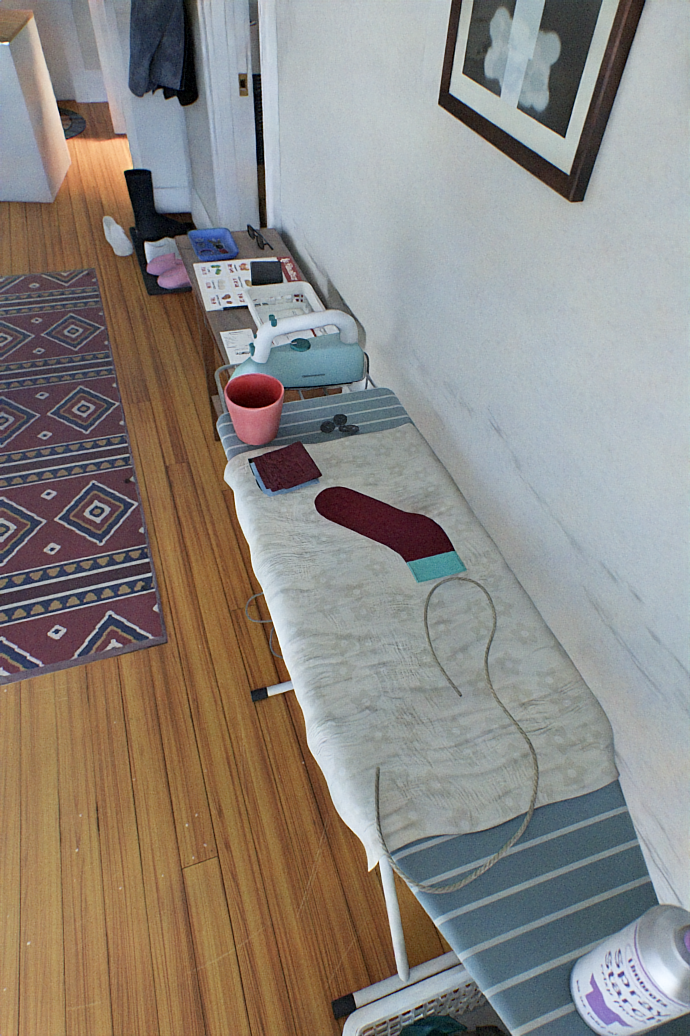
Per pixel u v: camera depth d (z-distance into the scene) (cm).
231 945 144.5
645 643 86.2
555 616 105.4
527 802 78.9
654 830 93.1
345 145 149.0
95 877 152.3
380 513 110.4
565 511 96.8
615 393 81.7
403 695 87.7
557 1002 66.3
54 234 373.0
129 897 149.8
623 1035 62.8
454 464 128.8
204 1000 138.0
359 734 83.5
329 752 82.4
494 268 101.5
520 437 104.2
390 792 78.9
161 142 372.4
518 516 109.8
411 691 88.2
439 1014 130.6
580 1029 65.0
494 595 99.9
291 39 169.1
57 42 503.6
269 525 107.3
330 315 129.9
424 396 135.7
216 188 297.9
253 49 316.9
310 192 179.6
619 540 86.7
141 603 203.6
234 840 158.7
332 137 155.6
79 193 412.6
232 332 169.3
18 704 179.9
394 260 136.2
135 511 230.1
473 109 96.4
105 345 299.6
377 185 136.7
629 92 70.9
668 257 70.1
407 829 76.1
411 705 86.8
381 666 90.6
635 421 79.4
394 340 144.8
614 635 92.0
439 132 109.1
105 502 232.4
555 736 84.9
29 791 164.6
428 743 83.3
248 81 266.0
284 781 168.8
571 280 85.2
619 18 68.1
